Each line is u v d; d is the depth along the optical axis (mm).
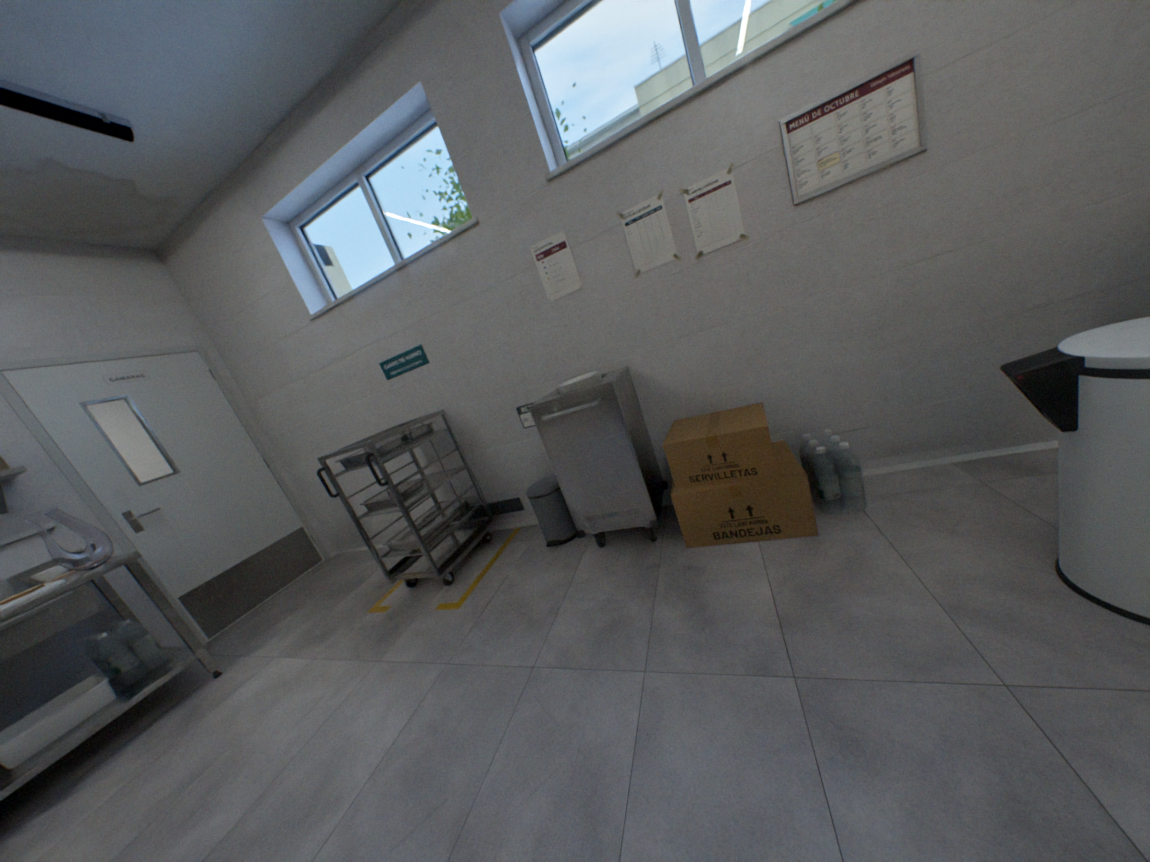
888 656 988
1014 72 1217
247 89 1836
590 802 908
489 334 2159
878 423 1701
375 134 2024
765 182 1518
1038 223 1321
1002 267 1390
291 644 2141
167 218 2504
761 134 1469
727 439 1505
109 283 2516
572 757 1022
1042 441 1538
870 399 1677
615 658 1281
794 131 1431
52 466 2136
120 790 1500
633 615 1441
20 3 1266
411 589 2272
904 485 1616
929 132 1325
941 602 1076
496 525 2693
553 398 1676
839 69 1339
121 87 1628
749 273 1649
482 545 2520
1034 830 644
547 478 2203
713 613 1319
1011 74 1221
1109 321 1353
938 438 1649
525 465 2417
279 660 2021
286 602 2755
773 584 1349
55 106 1565
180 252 2705
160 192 2268
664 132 1564
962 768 745
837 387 1701
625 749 994
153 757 1622
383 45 1783
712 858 746
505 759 1080
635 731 1029
